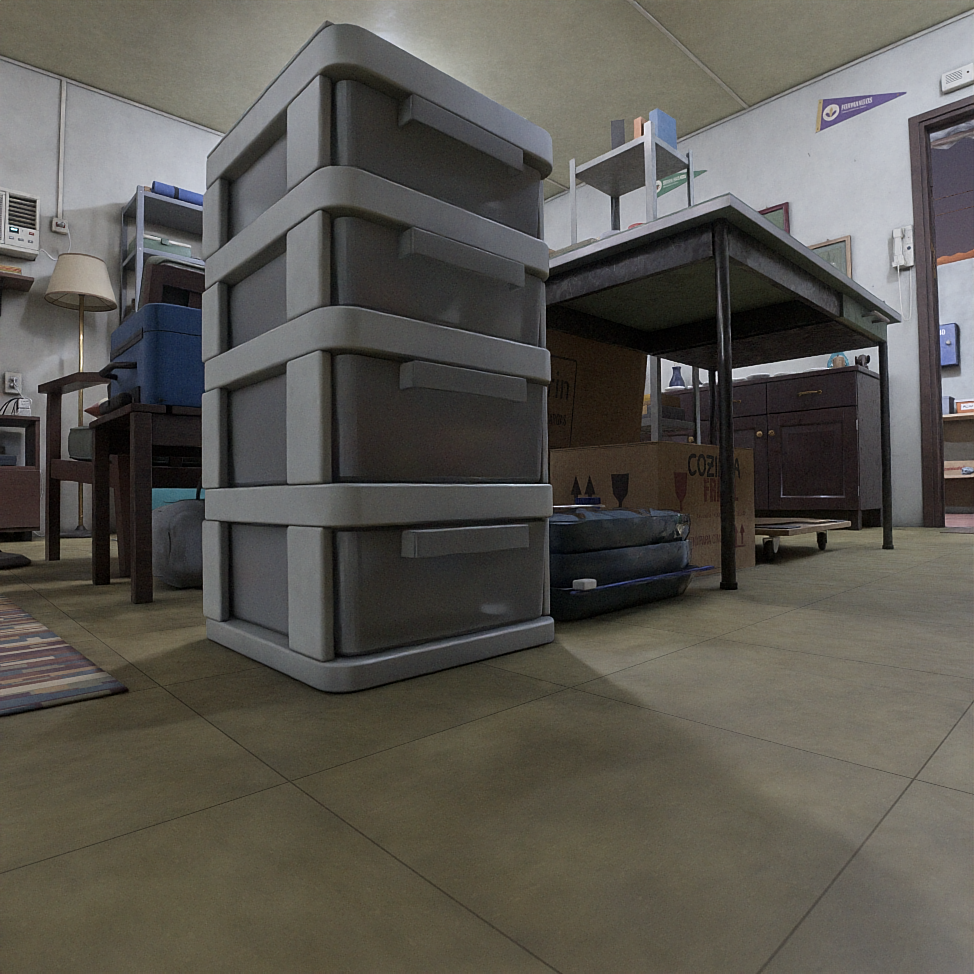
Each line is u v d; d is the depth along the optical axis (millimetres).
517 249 792
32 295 3331
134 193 3685
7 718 548
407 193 676
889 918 276
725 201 1212
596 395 2102
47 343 3377
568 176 4697
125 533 1554
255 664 732
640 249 1402
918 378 3192
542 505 814
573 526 951
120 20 3026
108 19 3015
